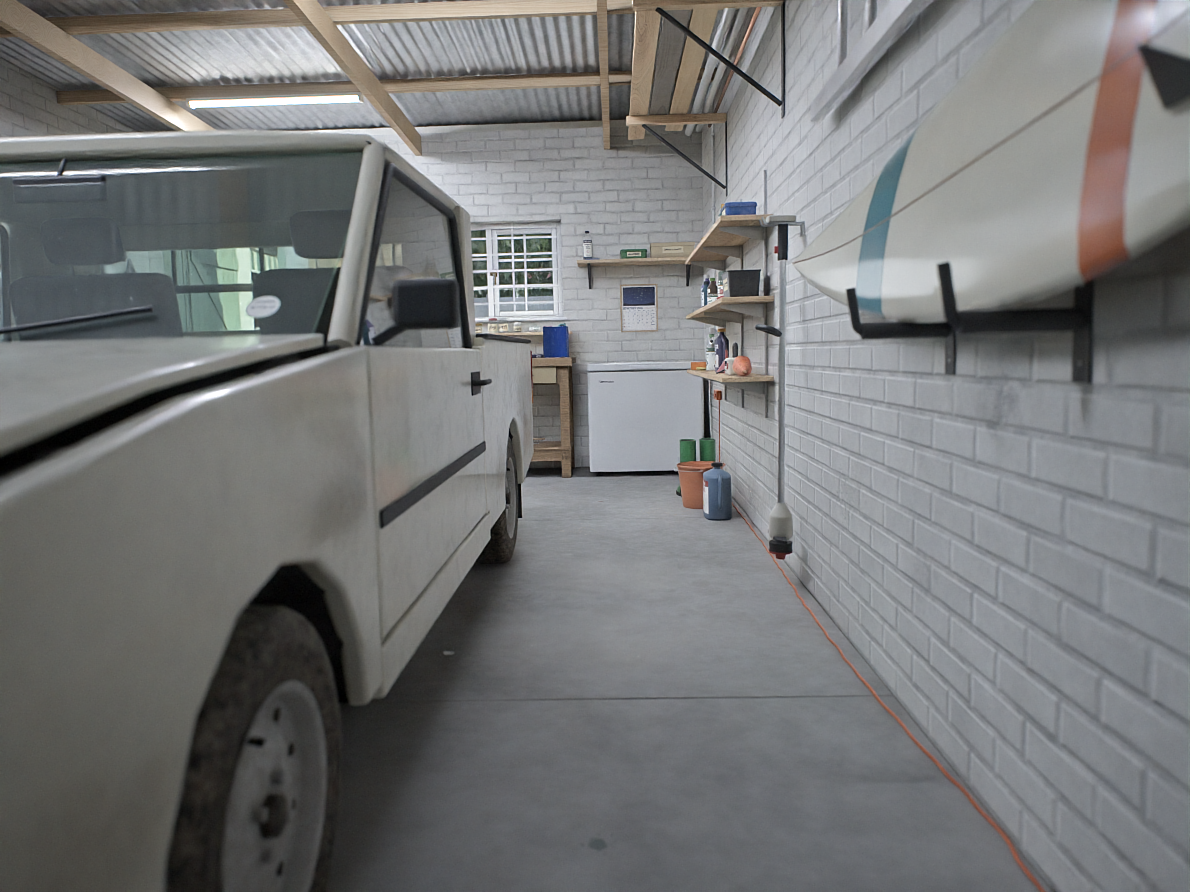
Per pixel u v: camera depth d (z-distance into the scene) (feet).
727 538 13.842
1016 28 4.696
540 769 6.282
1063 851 4.635
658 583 11.253
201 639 3.056
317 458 4.280
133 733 2.619
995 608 5.411
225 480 3.270
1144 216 3.103
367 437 5.147
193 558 3.011
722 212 13.387
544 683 7.925
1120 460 4.033
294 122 21.807
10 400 2.669
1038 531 4.835
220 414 3.241
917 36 6.557
